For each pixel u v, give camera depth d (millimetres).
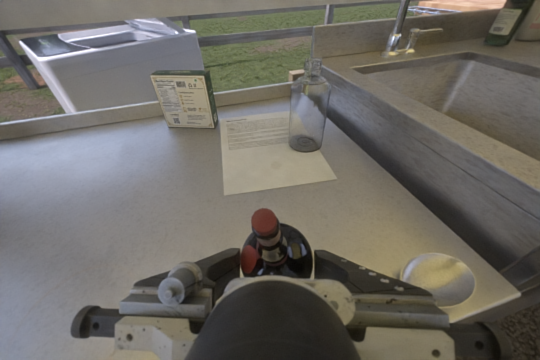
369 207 358
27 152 522
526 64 548
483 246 309
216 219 352
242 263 182
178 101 531
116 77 823
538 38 696
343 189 390
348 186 395
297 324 54
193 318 97
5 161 498
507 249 283
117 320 98
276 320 55
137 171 452
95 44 1094
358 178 410
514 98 580
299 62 3722
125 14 541
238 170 440
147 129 582
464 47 680
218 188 405
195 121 562
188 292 99
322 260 159
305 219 345
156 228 344
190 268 107
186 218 356
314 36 612
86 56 738
